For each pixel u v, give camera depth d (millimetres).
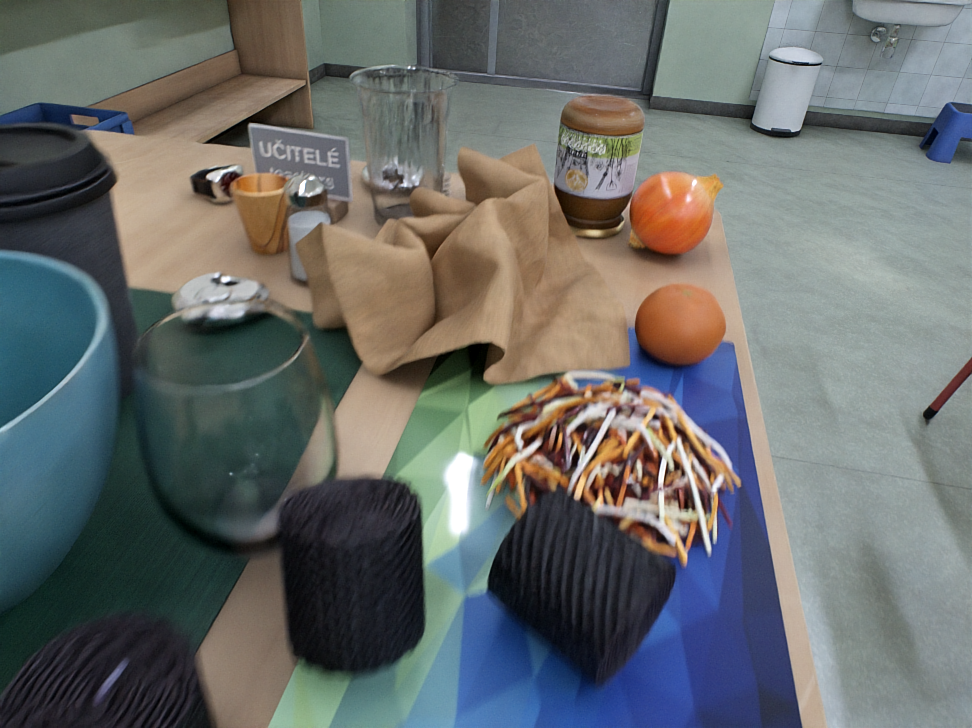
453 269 497
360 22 3764
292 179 523
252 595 322
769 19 3371
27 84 1992
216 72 2871
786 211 2608
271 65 3012
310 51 3743
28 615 306
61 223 348
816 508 1350
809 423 1566
